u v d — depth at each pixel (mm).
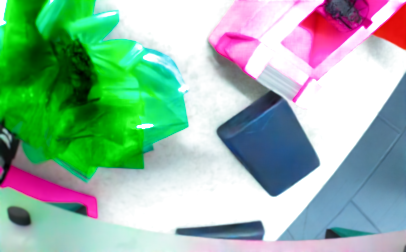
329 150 293
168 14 181
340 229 113
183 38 192
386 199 667
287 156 248
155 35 183
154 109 168
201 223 265
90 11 156
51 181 183
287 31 163
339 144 295
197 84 209
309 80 182
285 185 262
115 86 143
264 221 299
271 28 160
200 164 237
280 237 843
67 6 125
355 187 746
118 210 221
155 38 184
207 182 247
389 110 769
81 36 151
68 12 130
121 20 169
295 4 153
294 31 185
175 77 191
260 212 290
